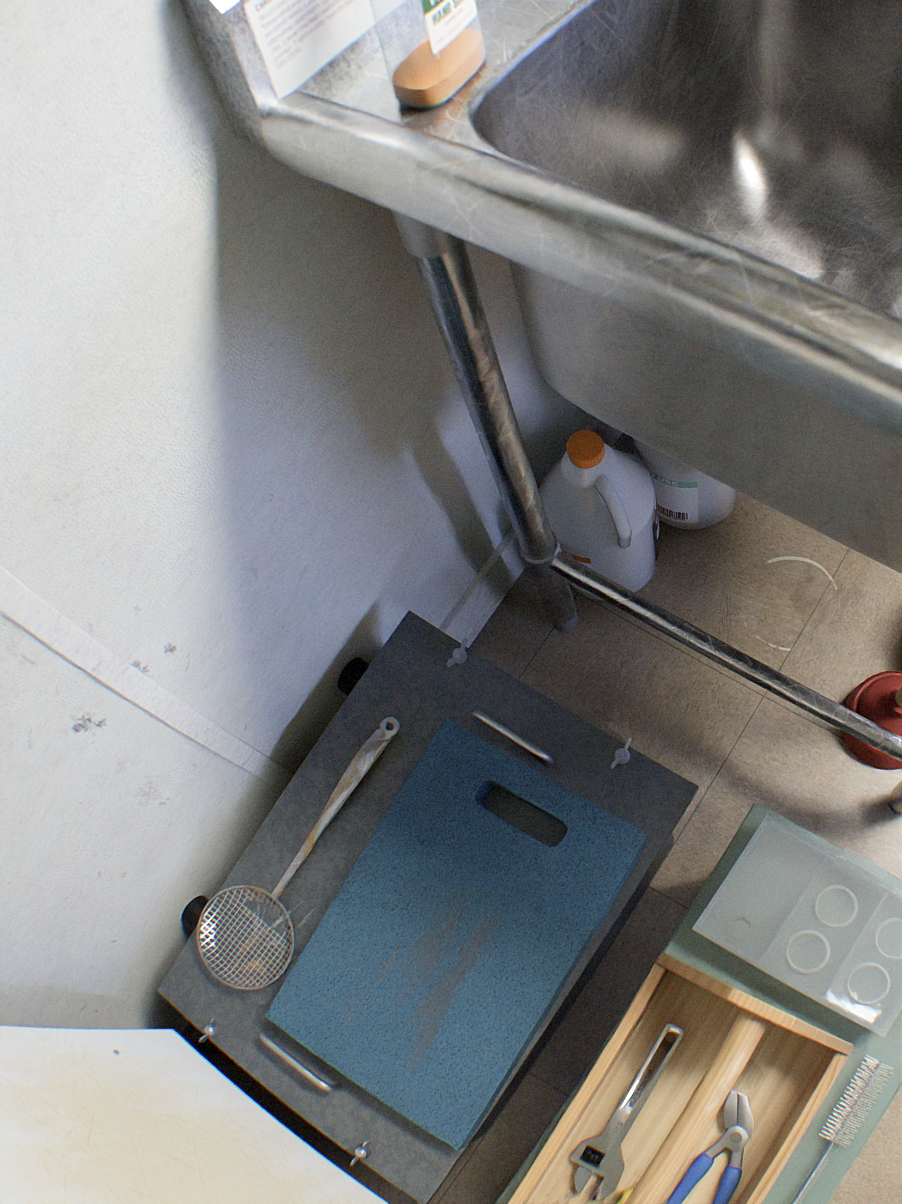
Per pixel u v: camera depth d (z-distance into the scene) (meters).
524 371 1.167
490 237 0.520
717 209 0.963
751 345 0.477
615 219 0.486
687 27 0.788
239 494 0.781
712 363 0.633
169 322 0.616
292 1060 0.796
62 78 0.427
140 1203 0.461
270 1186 0.629
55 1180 0.407
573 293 0.653
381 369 0.897
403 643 1.045
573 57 0.664
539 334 0.736
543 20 0.624
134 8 0.447
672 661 1.357
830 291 0.472
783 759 1.292
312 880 0.919
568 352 0.727
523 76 0.623
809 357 0.461
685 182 0.936
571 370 0.748
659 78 0.794
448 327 0.763
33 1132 0.441
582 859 0.906
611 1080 0.830
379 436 0.947
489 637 1.373
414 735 0.997
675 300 0.480
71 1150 0.459
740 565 1.424
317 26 0.542
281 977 0.867
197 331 0.648
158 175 0.540
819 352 0.456
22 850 0.650
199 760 0.876
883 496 0.652
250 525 0.814
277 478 0.822
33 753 0.636
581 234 0.486
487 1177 1.019
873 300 0.923
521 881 0.894
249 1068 0.816
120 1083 0.617
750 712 1.323
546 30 0.621
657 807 0.964
